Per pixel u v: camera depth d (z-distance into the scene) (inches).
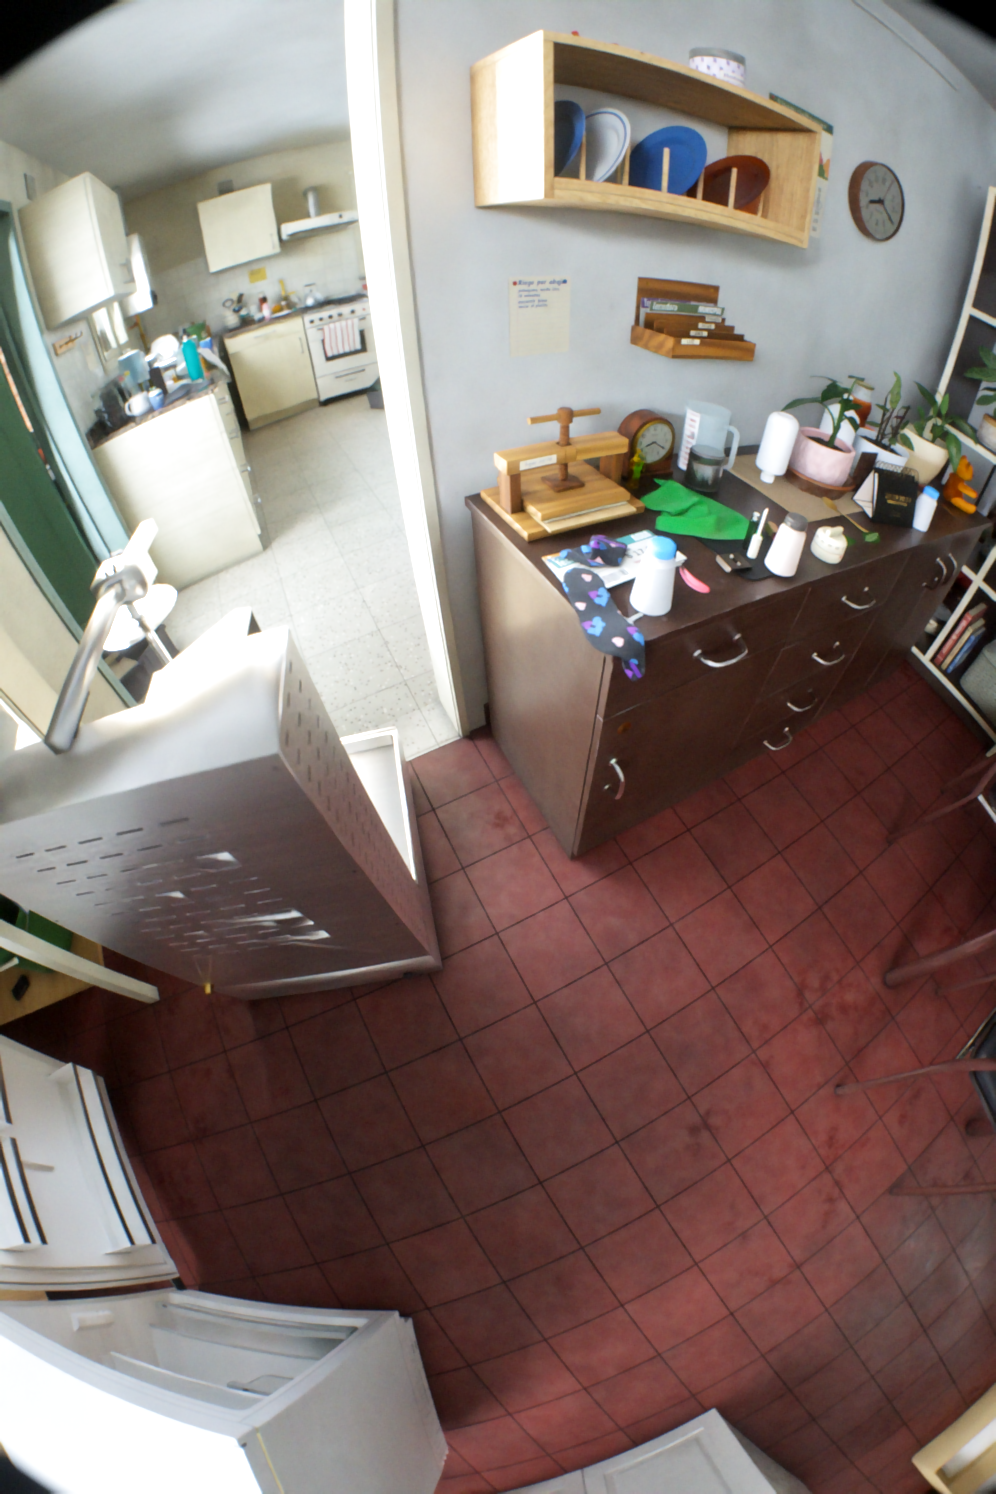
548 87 9.44
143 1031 42.49
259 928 28.59
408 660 70.26
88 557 62.79
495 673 51.00
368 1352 19.19
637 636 27.39
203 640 19.12
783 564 30.29
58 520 54.87
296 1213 33.94
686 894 52.02
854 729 63.53
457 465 35.86
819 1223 31.88
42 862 17.17
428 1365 25.25
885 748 61.78
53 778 15.47
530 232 22.32
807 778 59.39
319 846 21.78
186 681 17.87
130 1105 37.63
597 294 27.94
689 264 27.36
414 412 30.37
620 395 36.38
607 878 53.22
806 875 52.55
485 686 58.53
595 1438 19.22
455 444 34.31
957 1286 22.47
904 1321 21.91
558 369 32.40
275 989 42.49
